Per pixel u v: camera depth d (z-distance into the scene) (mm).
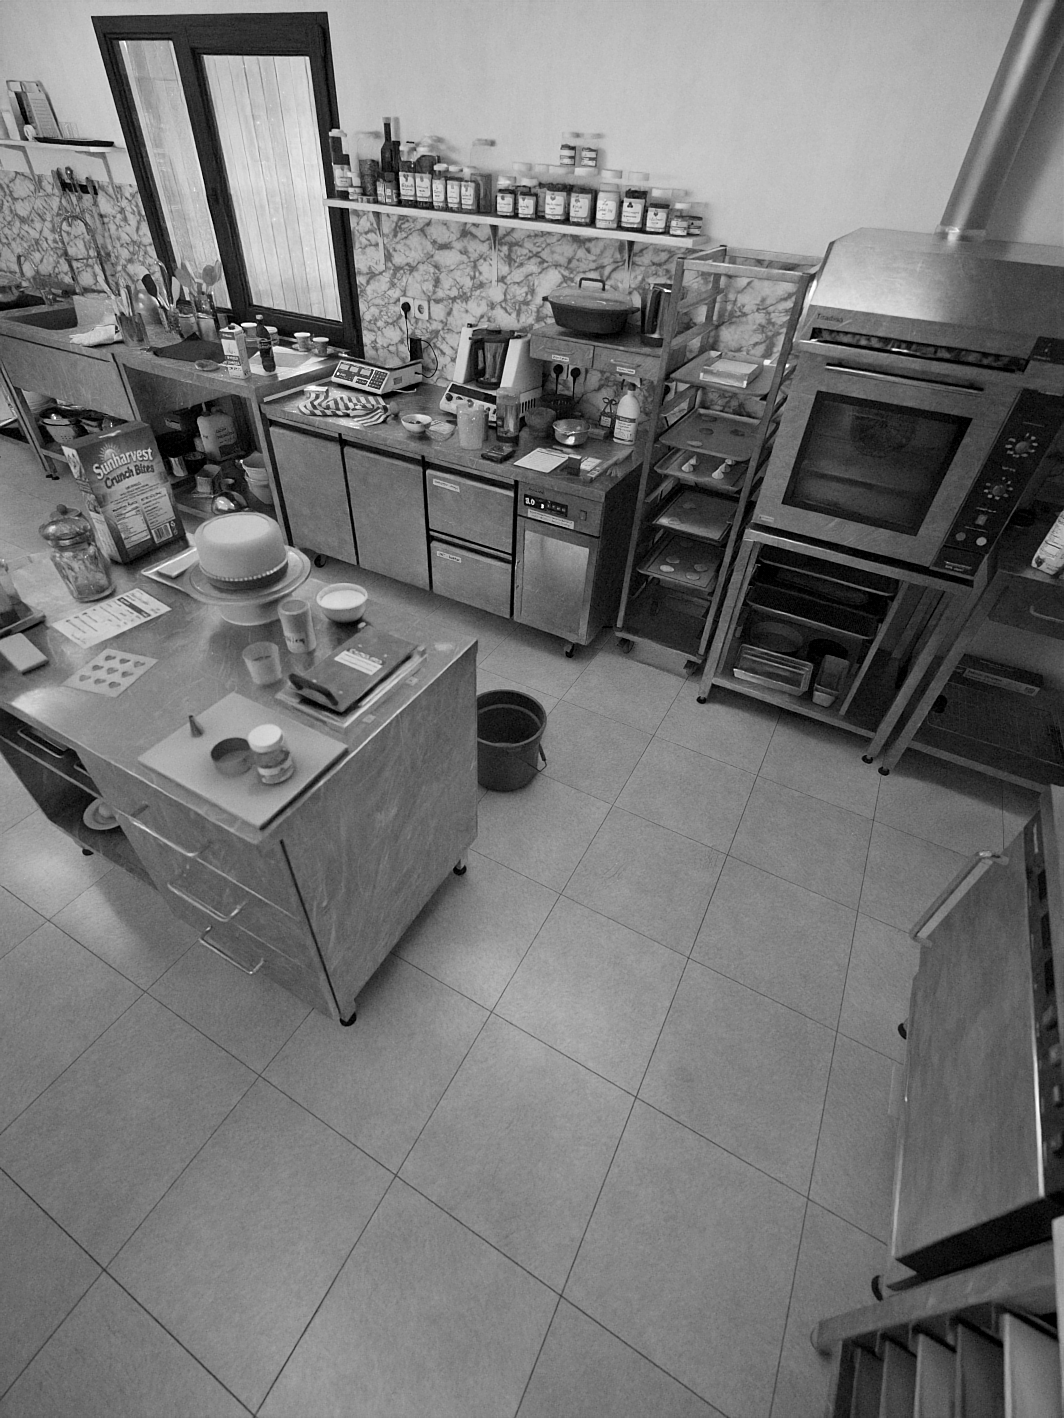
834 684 2610
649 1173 1486
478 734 2422
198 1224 1379
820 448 2234
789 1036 1732
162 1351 1234
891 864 2172
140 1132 1499
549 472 2432
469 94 2456
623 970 1849
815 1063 1683
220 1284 1309
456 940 1894
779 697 2576
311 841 1190
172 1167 1452
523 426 2807
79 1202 1397
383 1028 1699
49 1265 1318
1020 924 1163
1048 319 1478
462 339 2803
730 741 2589
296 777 1141
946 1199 1052
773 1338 1287
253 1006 1726
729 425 2519
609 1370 1243
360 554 3148
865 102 1967
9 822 2132
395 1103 1569
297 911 1236
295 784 1128
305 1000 1575
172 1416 1172
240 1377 1213
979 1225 948
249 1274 1323
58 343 3305
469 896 2006
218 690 1323
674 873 2105
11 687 1300
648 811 2296
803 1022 1762
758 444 2150
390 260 2979
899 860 2186
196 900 1395
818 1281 1356
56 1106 1530
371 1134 1518
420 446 2598
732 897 2047
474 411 2613
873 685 2664
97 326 3319
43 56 3250
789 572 2398
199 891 1477
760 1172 1497
